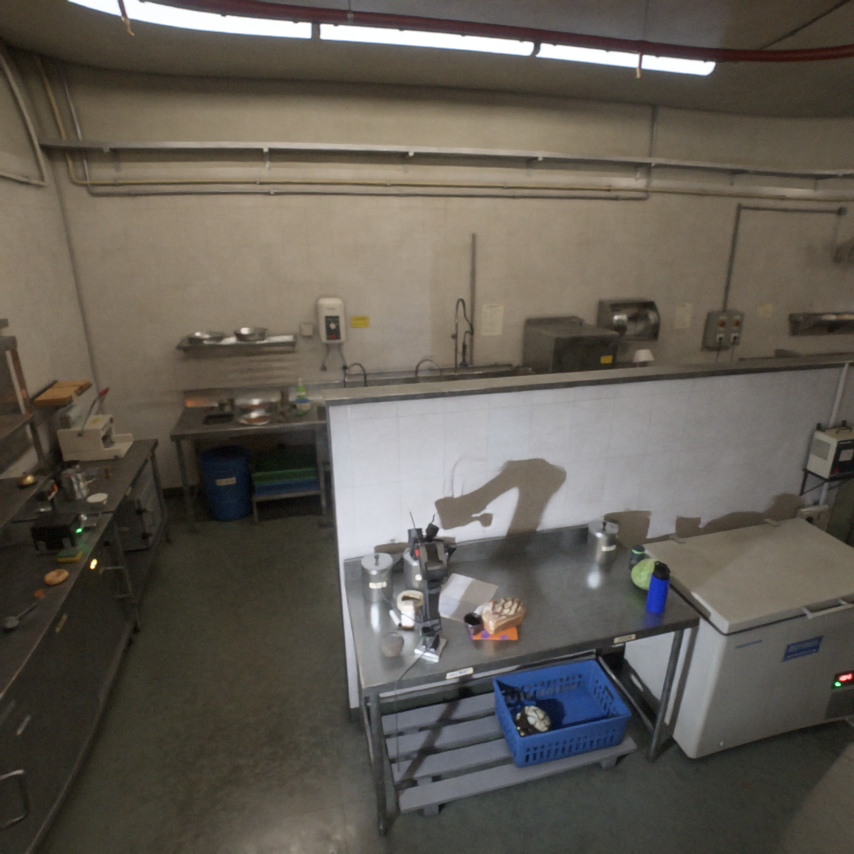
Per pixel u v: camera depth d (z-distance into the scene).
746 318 5.946
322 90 4.192
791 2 2.885
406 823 2.202
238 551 4.130
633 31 3.071
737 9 2.856
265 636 3.263
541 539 2.570
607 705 2.563
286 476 4.568
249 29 2.805
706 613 2.223
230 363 4.707
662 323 5.689
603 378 2.381
